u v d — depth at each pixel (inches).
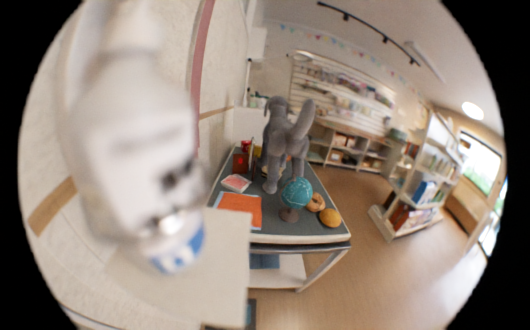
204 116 17.49
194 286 2.95
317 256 34.05
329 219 14.95
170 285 2.72
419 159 29.05
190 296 2.63
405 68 53.66
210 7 7.02
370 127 90.89
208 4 6.79
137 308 4.10
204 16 7.51
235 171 23.37
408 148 35.80
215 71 17.68
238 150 33.33
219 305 2.61
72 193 2.17
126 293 3.88
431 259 22.24
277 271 24.85
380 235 40.18
